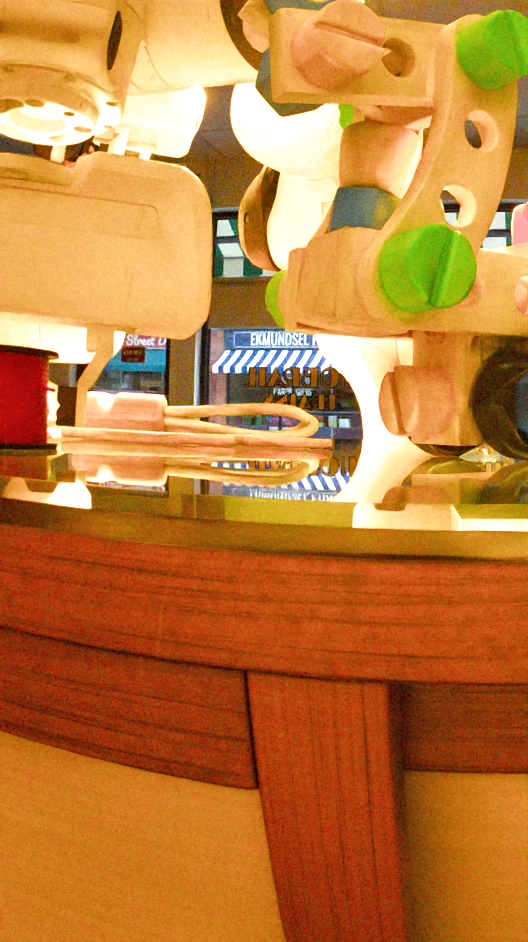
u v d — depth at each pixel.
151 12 0.356
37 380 0.278
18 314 0.301
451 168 0.297
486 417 0.317
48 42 0.243
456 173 0.298
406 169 0.315
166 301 0.315
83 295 0.294
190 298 0.321
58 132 0.316
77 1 0.238
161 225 0.317
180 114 0.669
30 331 0.962
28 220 0.284
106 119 0.325
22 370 0.269
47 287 0.285
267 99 0.287
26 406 0.269
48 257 0.287
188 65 0.379
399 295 0.268
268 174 0.744
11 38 0.235
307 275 0.310
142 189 0.309
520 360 0.347
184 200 0.318
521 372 0.327
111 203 0.307
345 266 0.283
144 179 0.306
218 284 6.324
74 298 0.292
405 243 0.263
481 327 0.318
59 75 0.274
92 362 0.301
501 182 0.314
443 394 0.321
